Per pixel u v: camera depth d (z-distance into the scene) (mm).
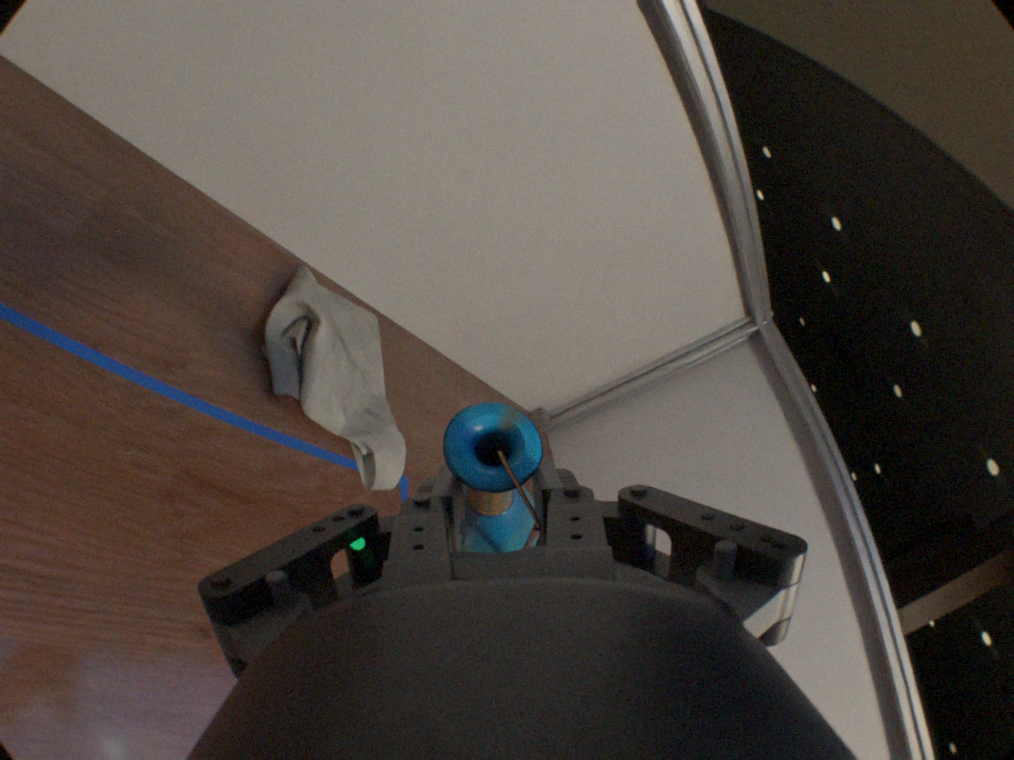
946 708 1999
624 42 411
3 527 165
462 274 712
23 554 171
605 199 627
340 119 444
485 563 89
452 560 91
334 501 491
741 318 950
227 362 430
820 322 3496
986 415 1274
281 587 79
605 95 477
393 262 661
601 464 1062
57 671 156
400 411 684
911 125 1026
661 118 511
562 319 855
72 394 251
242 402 431
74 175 285
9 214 214
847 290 2558
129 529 261
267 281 532
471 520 211
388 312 752
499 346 891
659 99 485
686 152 563
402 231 616
